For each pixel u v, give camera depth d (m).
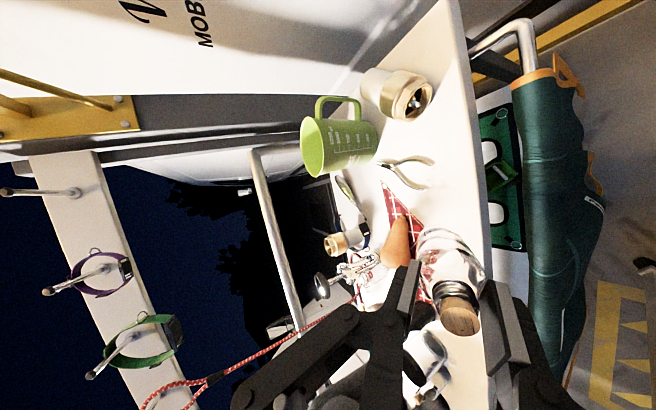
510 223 0.547
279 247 0.571
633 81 0.414
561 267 0.208
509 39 0.578
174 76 0.483
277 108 0.472
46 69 0.380
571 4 0.454
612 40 0.424
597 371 0.593
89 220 0.324
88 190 0.322
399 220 0.348
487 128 0.539
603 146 0.486
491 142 0.542
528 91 0.185
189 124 0.380
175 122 0.368
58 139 0.286
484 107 0.533
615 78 0.437
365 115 0.387
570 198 0.310
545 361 0.051
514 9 0.444
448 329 0.070
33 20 0.279
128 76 0.452
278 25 0.387
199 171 1.794
